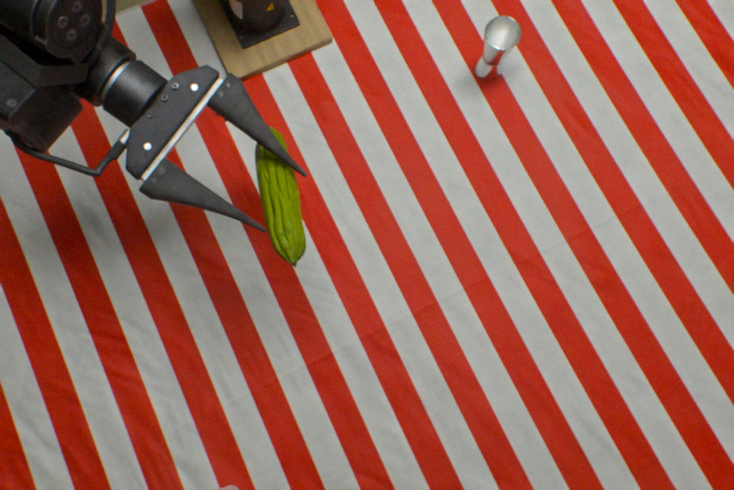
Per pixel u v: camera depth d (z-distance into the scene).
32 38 0.474
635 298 0.757
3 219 0.776
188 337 0.746
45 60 0.514
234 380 0.736
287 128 0.803
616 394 0.733
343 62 0.822
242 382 0.735
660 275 0.763
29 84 0.507
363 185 0.786
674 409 0.730
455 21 0.835
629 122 0.804
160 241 0.771
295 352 0.742
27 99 0.505
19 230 0.774
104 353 0.742
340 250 0.769
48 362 0.740
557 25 0.833
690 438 0.724
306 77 0.818
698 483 0.714
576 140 0.799
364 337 0.746
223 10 0.823
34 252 0.768
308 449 0.719
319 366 0.739
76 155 0.794
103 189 0.785
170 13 0.836
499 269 0.764
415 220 0.777
